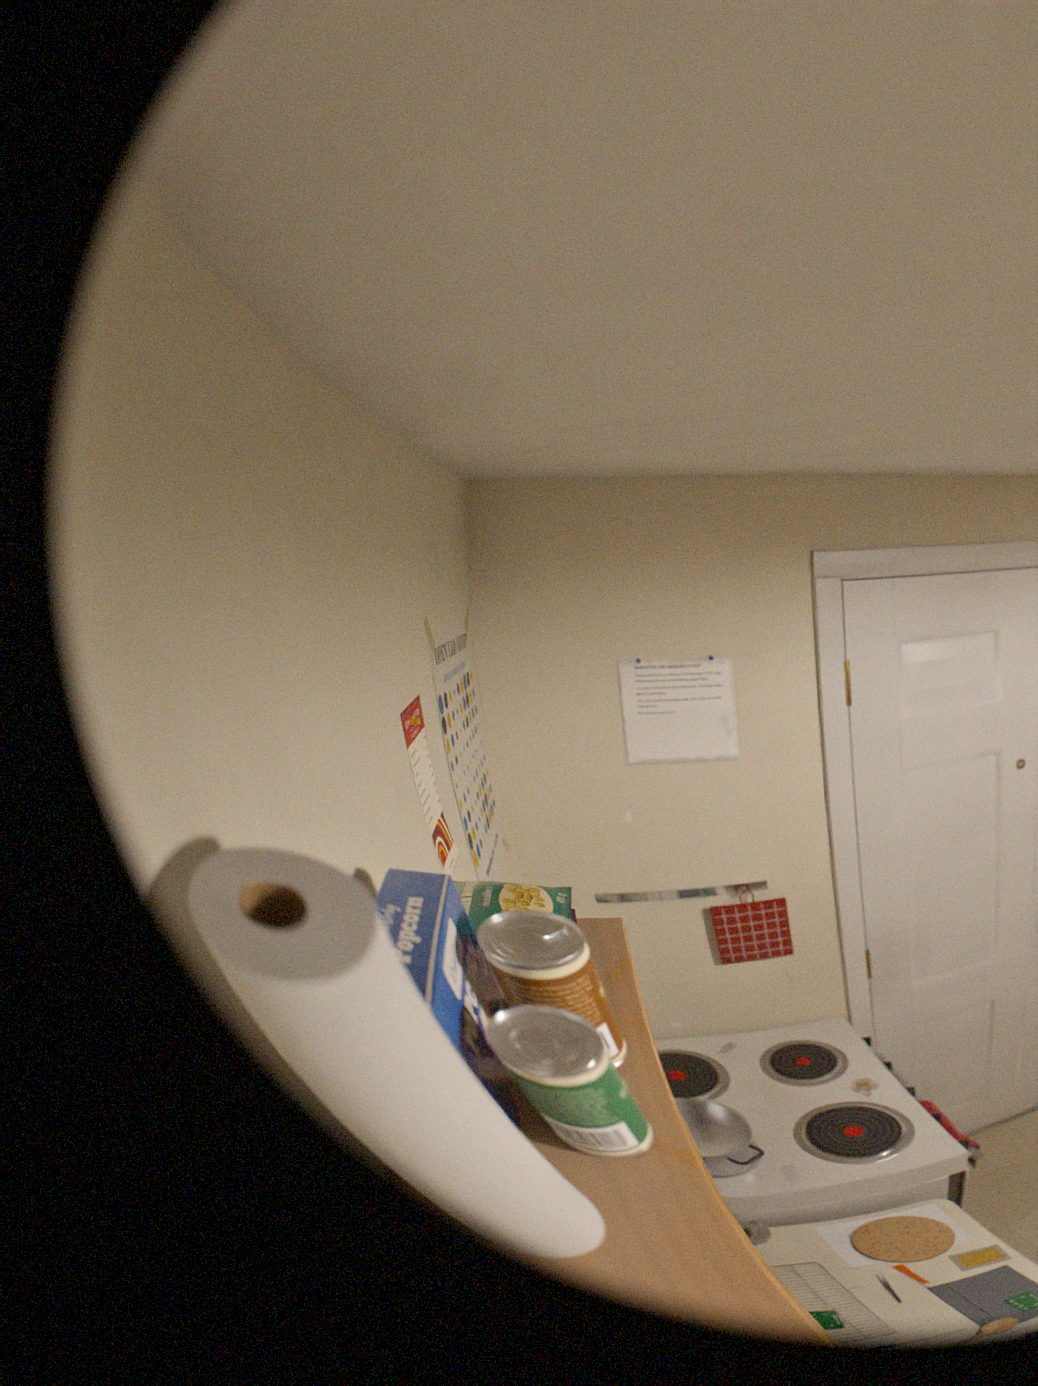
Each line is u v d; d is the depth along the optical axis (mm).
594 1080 192
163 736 92
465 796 749
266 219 145
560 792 1077
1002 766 1461
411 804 502
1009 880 1451
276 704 249
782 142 217
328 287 235
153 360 102
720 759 1209
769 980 1193
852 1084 947
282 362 279
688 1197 150
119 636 68
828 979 1247
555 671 1101
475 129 164
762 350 484
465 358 409
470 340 375
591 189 228
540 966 269
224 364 190
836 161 234
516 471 1006
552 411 613
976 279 365
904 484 1405
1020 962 1454
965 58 170
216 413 188
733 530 1258
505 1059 174
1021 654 1495
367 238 207
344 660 400
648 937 1104
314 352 314
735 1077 943
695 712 1201
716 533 1245
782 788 1255
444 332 350
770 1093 896
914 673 1395
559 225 253
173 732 104
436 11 96
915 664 1397
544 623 1101
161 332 105
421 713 621
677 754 1178
